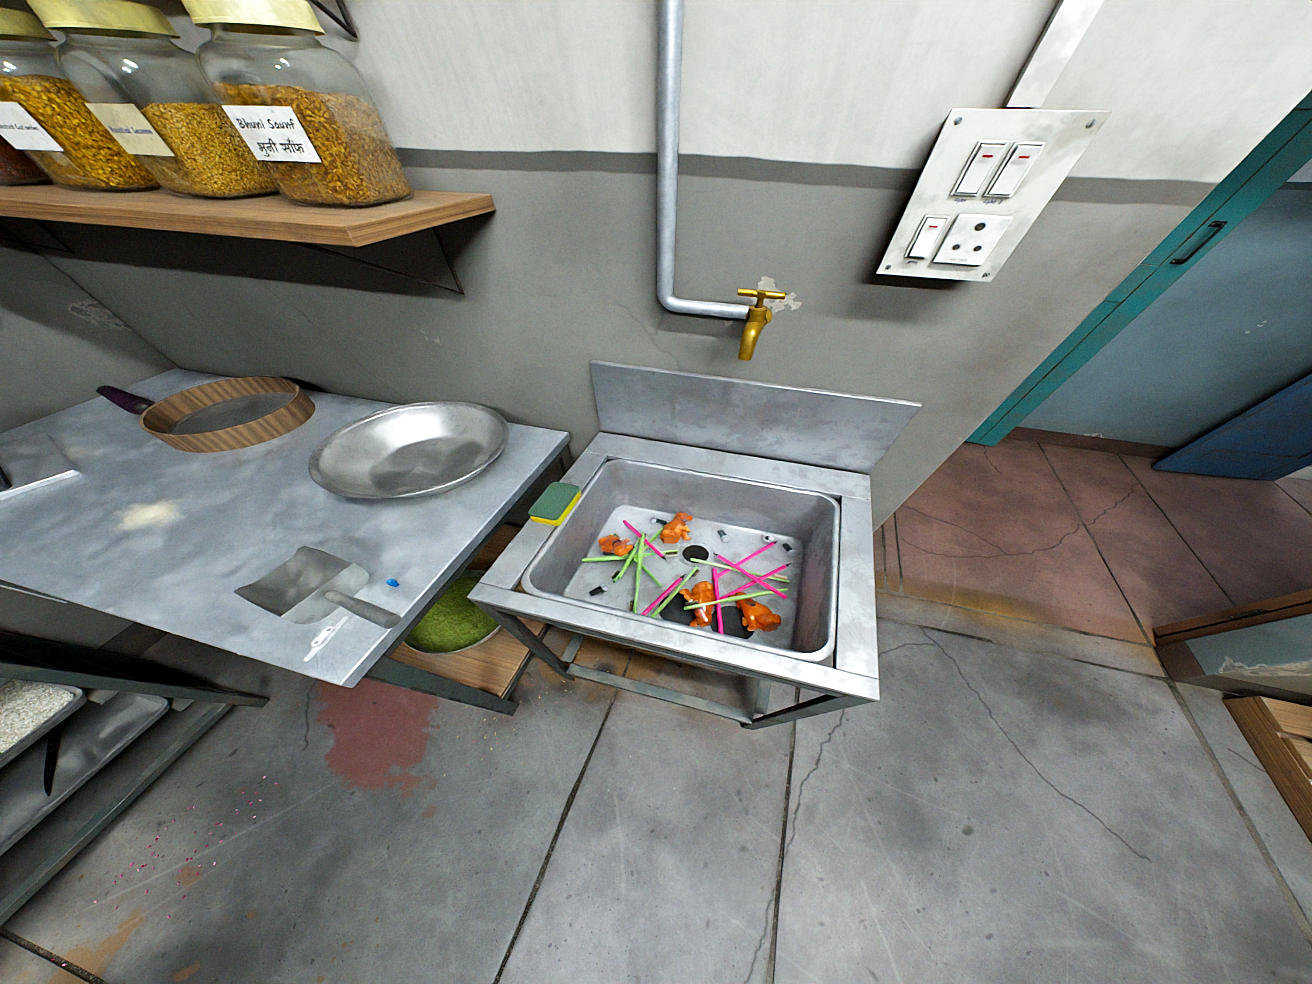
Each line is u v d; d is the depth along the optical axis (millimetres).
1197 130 345
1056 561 1508
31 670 694
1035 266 451
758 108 401
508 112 454
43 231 798
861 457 739
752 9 350
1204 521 1667
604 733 1073
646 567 800
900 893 859
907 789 992
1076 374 1731
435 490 680
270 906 834
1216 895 863
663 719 1100
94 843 902
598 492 776
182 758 1021
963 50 341
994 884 871
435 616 1088
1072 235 421
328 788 979
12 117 430
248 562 622
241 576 603
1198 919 836
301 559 625
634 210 505
